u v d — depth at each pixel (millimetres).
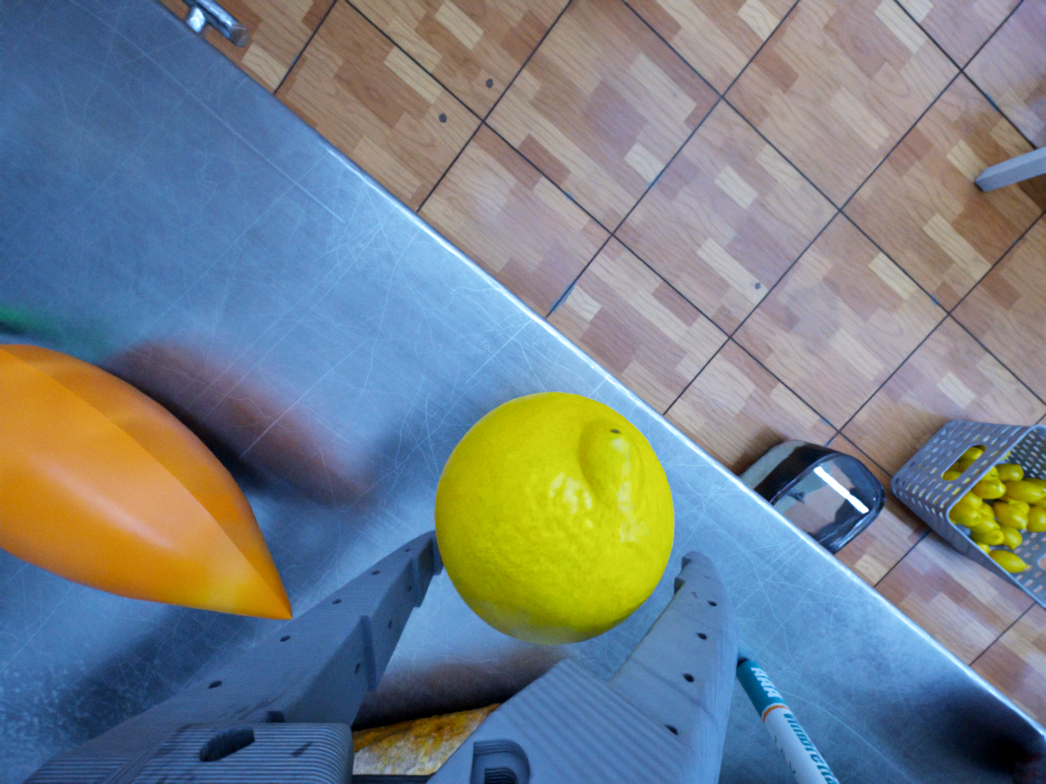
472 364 122
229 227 115
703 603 73
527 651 137
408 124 936
